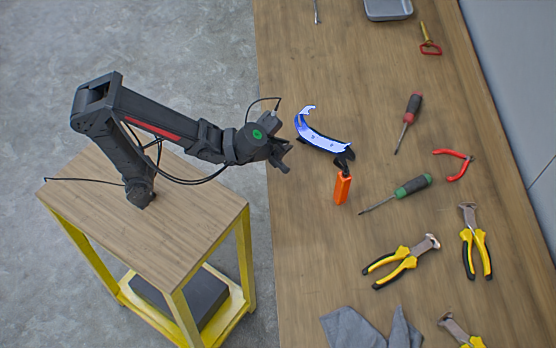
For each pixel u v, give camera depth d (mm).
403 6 1740
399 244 1323
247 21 2990
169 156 1466
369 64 1628
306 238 1329
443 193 1398
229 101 2698
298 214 1363
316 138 1463
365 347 1184
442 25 1704
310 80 1594
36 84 2741
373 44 1671
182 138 1139
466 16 1602
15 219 2349
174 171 1441
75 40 2901
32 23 2962
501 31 1394
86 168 1444
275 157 1283
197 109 2670
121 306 2154
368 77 1602
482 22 1499
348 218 1358
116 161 1207
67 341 2083
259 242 2300
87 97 1069
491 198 1392
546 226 1239
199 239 1339
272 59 1636
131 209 1381
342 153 1412
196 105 2683
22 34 2918
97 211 1378
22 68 2795
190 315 1483
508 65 1367
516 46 1323
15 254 2266
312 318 1226
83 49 2868
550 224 1222
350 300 1249
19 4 3036
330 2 1766
